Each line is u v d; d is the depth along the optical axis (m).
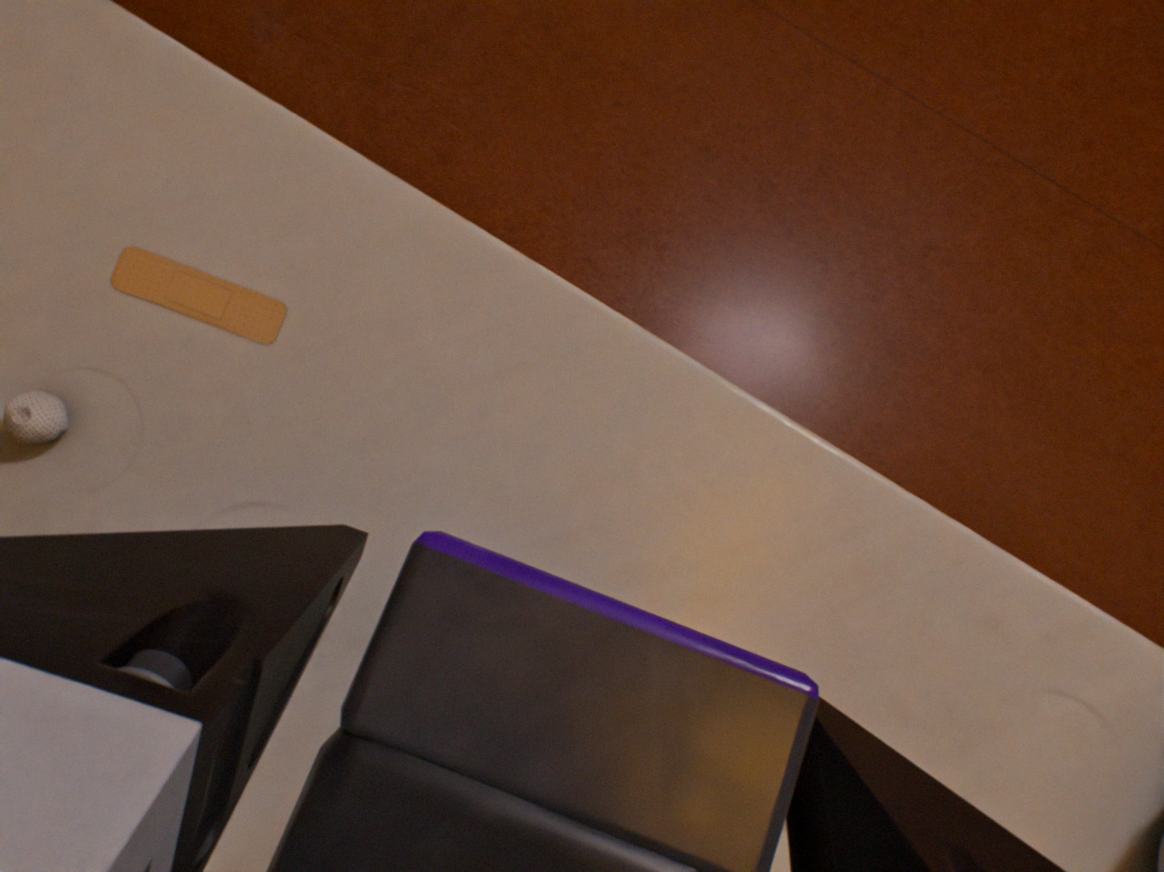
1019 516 1.203
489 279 0.336
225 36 1.231
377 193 0.338
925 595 0.330
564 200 1.224
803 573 0.330
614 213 1.224
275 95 1.226
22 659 0.063
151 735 0.059
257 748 0.097
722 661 0.110
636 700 0.109
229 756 0.083
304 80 1.229
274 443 0.329
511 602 0.111
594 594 0.113
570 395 0.333
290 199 0.337
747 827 0.106
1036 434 1.212
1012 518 1.203
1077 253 1.234
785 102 1.242
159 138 0.337
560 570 0.328
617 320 0.336
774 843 0.106
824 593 0.329
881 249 1.228
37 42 0.339
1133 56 1.259
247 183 0.337
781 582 0.329
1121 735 0.328
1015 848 0.101
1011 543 1.200
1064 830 0.324
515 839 0.103
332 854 0.102
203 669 0.077
